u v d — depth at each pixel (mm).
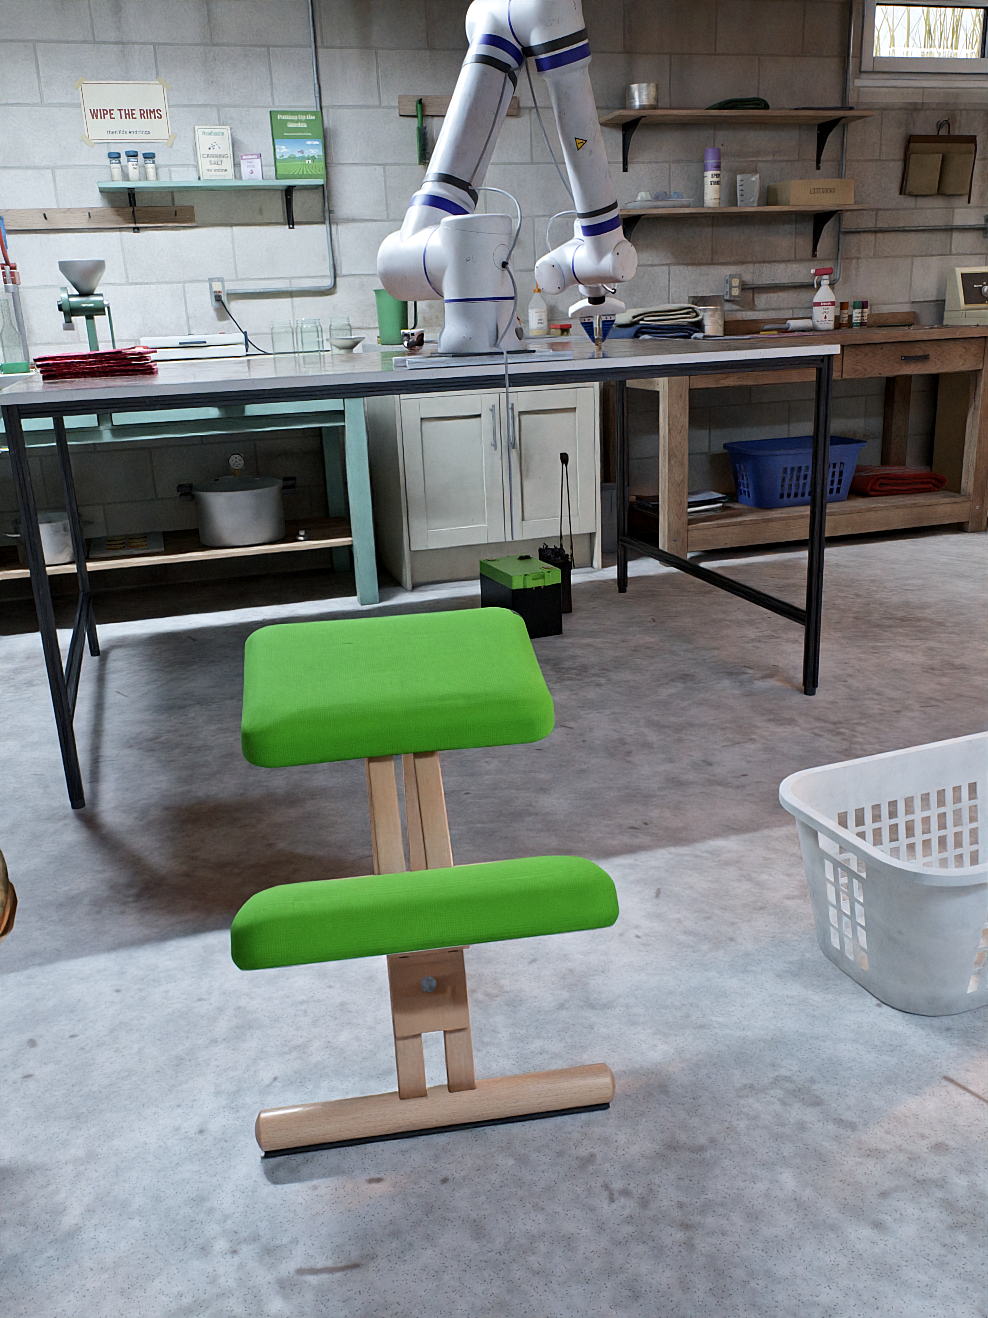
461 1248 1270
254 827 2347
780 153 4816
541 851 2188
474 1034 1644
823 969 1764
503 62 2565
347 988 1771
